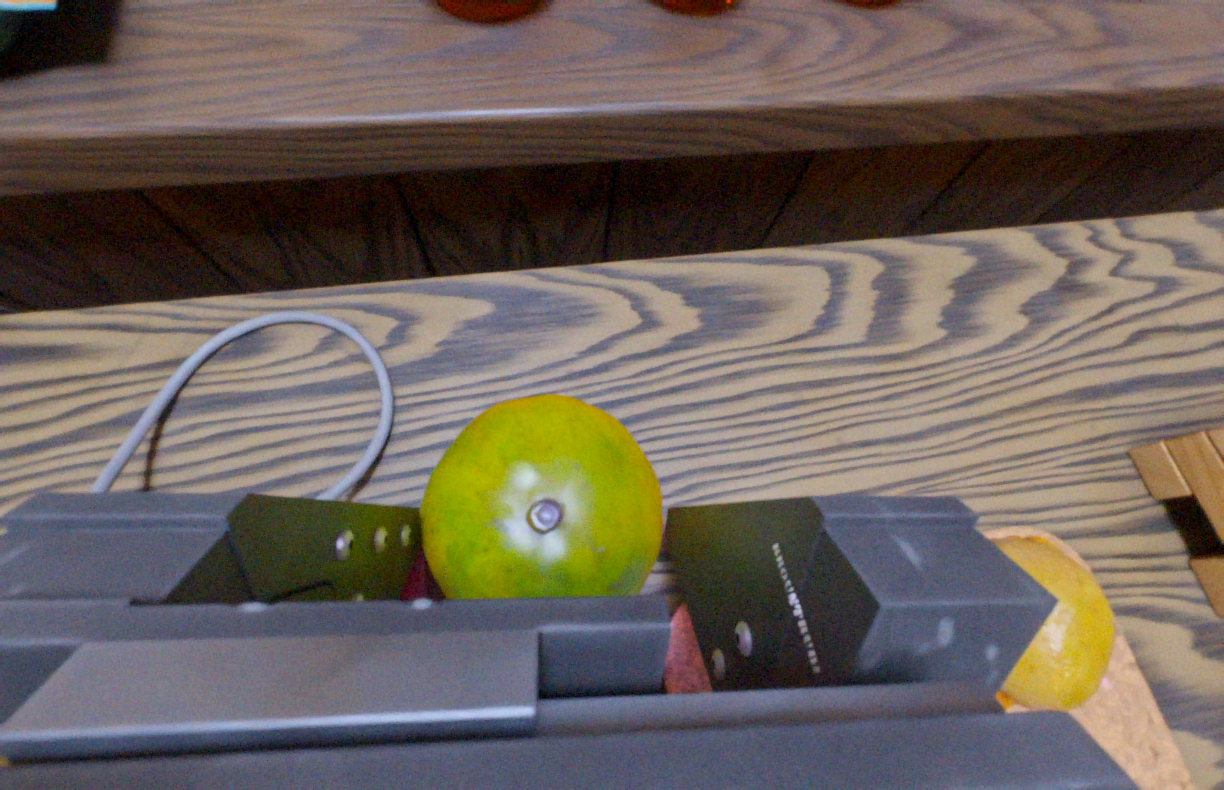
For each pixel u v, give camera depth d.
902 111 0.234
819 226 0.329
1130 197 0.360
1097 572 0.207
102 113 0.183
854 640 0.063
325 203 0.242
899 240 0.262
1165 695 0.192
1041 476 0.221
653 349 0.225
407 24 0.214
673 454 0.209
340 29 0.209
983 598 0.060
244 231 0.250
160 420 0.194
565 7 0.228
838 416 0.222
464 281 0.229
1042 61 0.246
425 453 0.199
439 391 0.209
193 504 0.062
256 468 0.191
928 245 0.263
